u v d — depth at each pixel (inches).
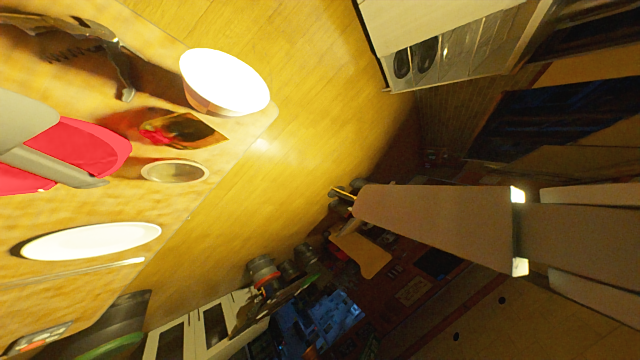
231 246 58.32
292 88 33.82
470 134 84.28
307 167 54.66
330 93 40.45
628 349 36.69
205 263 55.63
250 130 11.87
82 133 7.15
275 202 56.82
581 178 95.19
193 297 65.89
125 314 38.98
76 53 5.98
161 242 13.60
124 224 10.50
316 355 50.80
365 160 78.87
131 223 10.61
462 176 156.43
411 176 178.04
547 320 53.80
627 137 53.04
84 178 5.77
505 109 61.62
